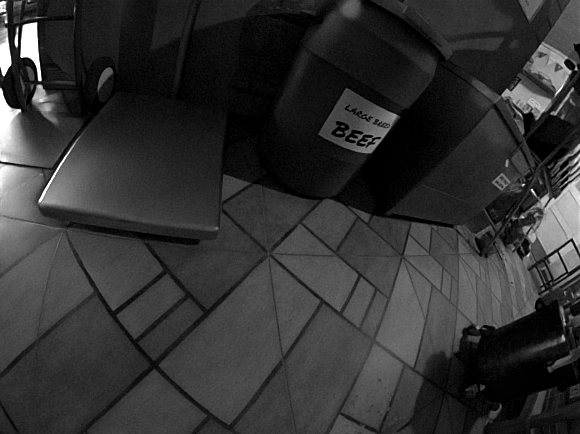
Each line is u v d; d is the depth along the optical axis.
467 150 0.597
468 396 0.441
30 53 0.509
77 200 0.316
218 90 0.761
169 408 0.252
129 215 0.362
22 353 0.147
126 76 0.601
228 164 0.673
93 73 0.415
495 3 0.473
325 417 0.343
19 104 0.344
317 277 0.564
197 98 0.766
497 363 0.440
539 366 0.305
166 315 0.357
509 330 0.486
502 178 0.778
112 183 0.377
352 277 0.611
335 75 0.446
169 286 0.394
